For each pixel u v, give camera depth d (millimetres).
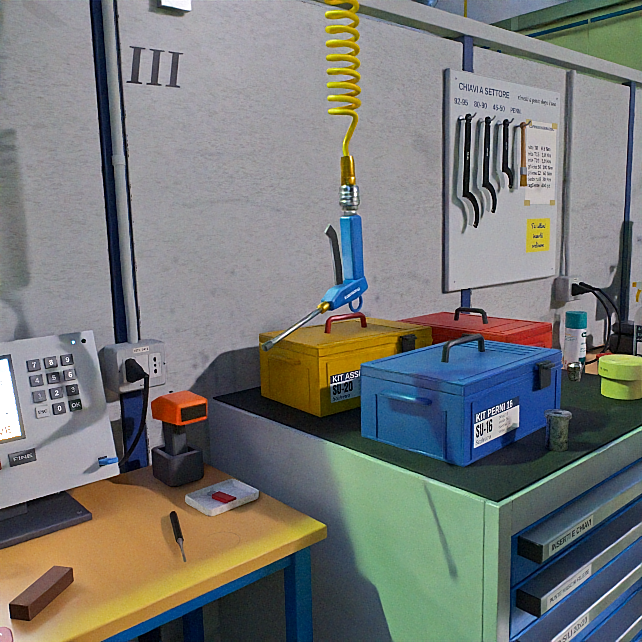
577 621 902
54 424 1015
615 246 2483
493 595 823
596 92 2267
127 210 1149
